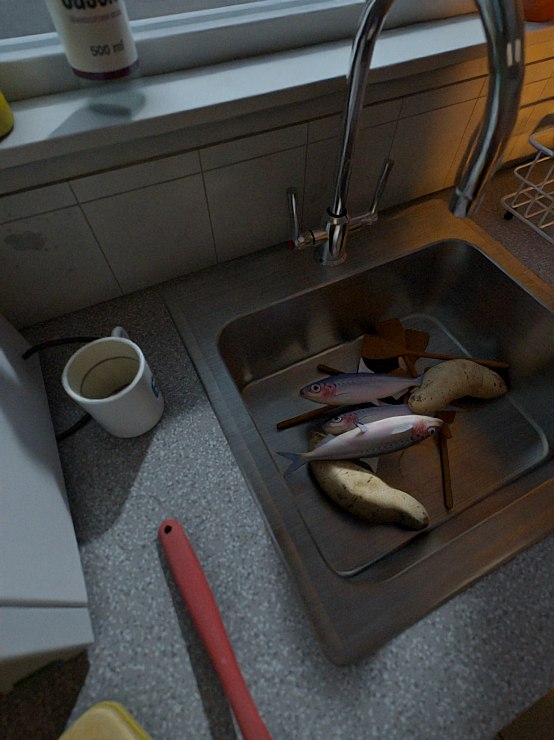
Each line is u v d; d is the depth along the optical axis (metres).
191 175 0.474
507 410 0.662
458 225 0.658
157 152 0.443
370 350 0.692
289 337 0.641
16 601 0.252
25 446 0.352
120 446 0.443
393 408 0.602
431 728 0.317
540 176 0.742
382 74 0.470
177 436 0.450
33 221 0.432
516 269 0.602
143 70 0.437
